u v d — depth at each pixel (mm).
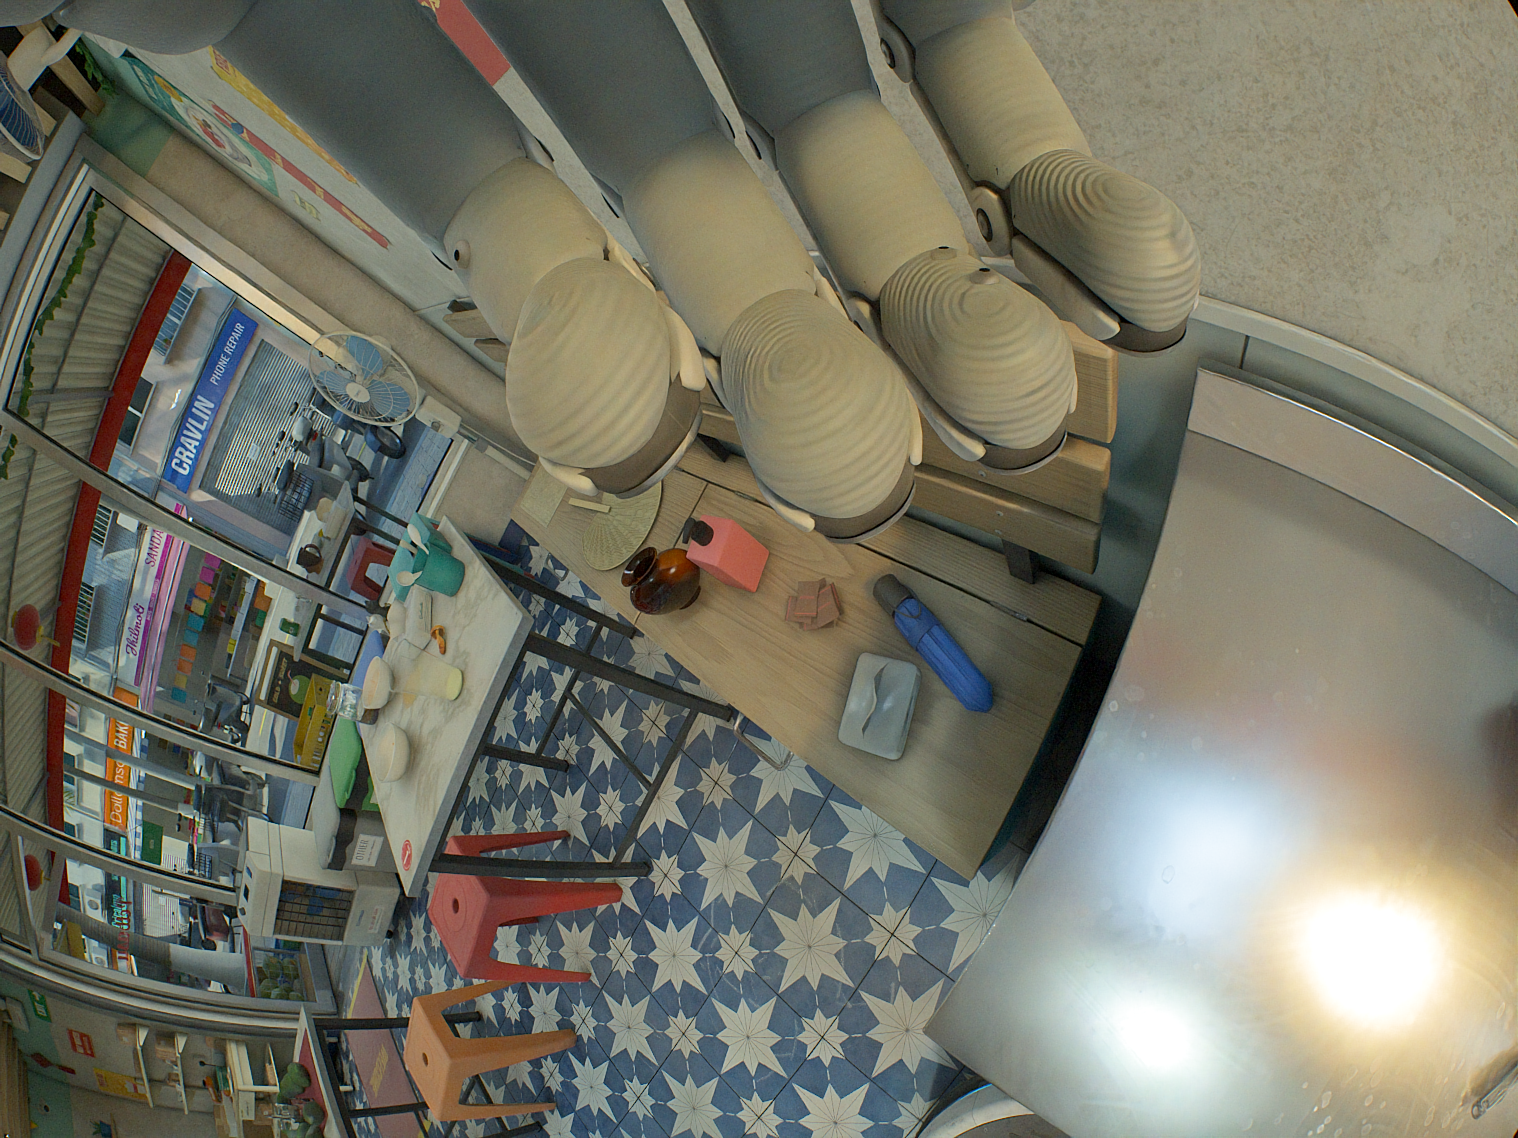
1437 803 109
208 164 911
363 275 1531
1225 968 171
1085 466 351
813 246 406
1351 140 78
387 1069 1785
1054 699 626
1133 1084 173
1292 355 187
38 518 1114
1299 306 164
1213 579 248
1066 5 132
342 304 1512
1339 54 56
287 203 1081
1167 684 249
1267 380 206
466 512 2180
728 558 886
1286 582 217
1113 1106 173
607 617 1654
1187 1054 162
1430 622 140
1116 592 612
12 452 649
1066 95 174
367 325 1613
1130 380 310
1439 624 134
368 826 1794
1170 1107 153
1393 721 147
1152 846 224
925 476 559
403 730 939
